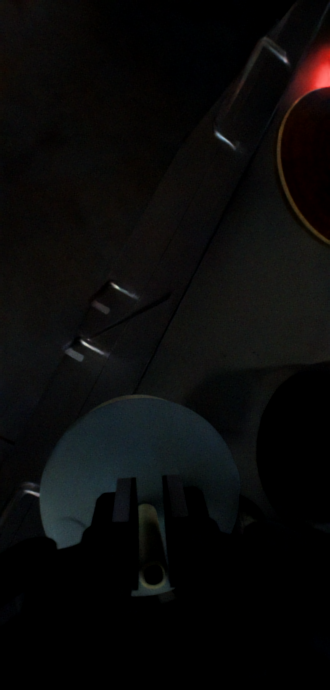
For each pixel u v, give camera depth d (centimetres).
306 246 47.9
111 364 59.0
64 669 7.5
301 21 66.5
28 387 121.5
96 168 133.4
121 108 137.8
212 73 149.9
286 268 46.8
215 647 7.9
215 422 42.5
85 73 134.9
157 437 20.0
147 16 143.6
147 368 40.8
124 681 8.3
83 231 130.4
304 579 11.3
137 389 40.3
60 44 133.0
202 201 61.9
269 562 12.1
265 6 159.8
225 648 7.8
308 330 47.0
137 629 9.6
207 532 13.0
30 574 11.8
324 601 10.9
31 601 12.2
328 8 51.9
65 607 9.4
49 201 127.8
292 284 46.9
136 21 142.1
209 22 151.3
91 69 135.6
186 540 12.7
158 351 41.2
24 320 122.7
